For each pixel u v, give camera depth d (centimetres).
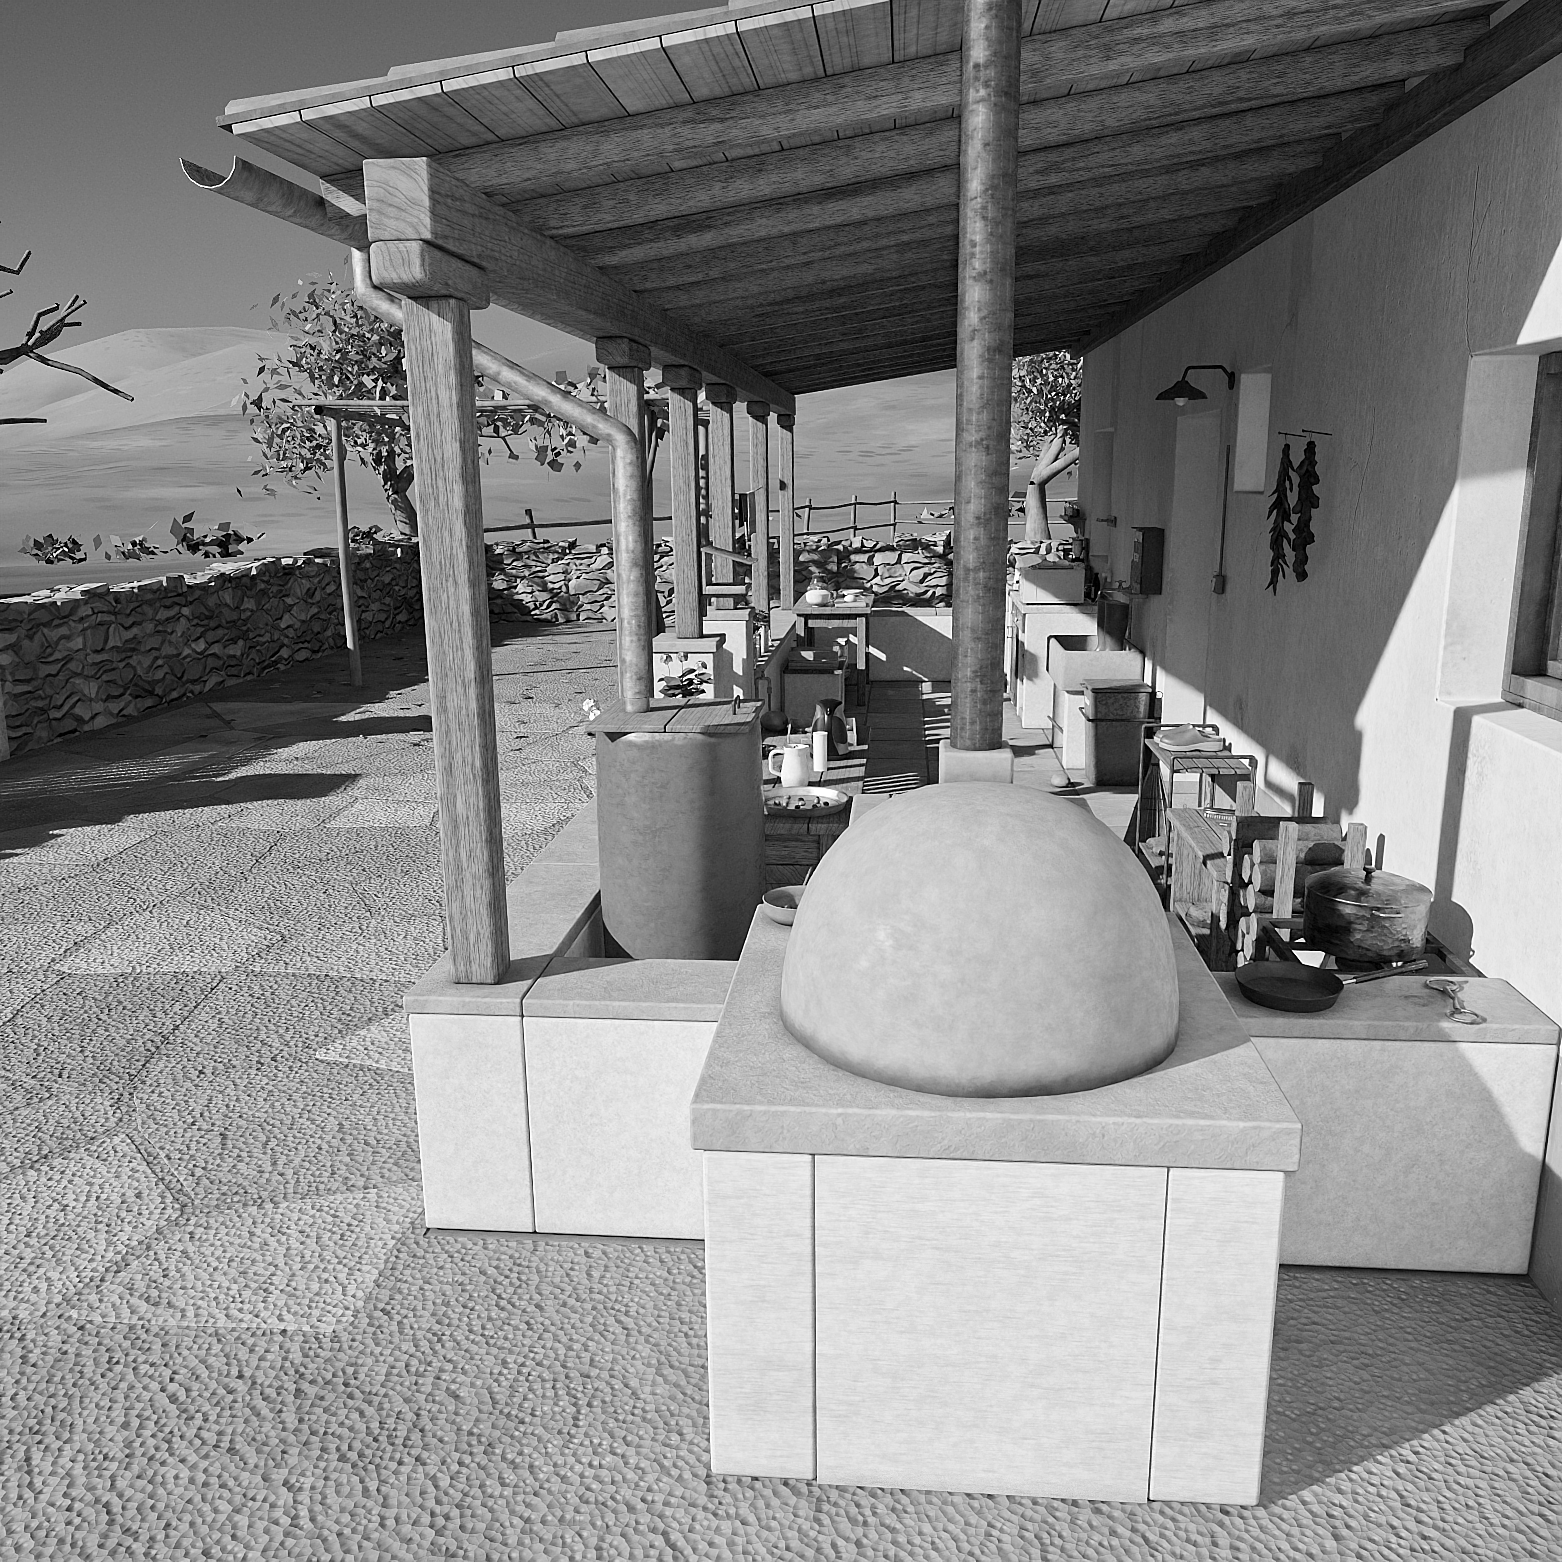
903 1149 228.0
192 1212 339.0
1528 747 308.5
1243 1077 237.4
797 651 985.3
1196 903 540.6
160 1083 411.4
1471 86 326.1
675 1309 297.3
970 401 259.6
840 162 349.9
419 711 1050.7
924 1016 231.6
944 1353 236.3
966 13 246.1
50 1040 443.1
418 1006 315.5
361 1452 255.0
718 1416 243.7
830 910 248.7
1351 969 339.2
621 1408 266.1
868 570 1611.9
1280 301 516.9
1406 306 386.4
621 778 355.2
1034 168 398.8
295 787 799.1
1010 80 246.3
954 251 514.0
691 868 355.9
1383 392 404.5
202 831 702.4
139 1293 305.0
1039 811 248.8
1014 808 248.7
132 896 594.8
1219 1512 237.8
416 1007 315.6
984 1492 242.1
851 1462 243.3
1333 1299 298.0
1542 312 303.5
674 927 359.5
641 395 487.9
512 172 303.4
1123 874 245.5
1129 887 244.6
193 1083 410.4
